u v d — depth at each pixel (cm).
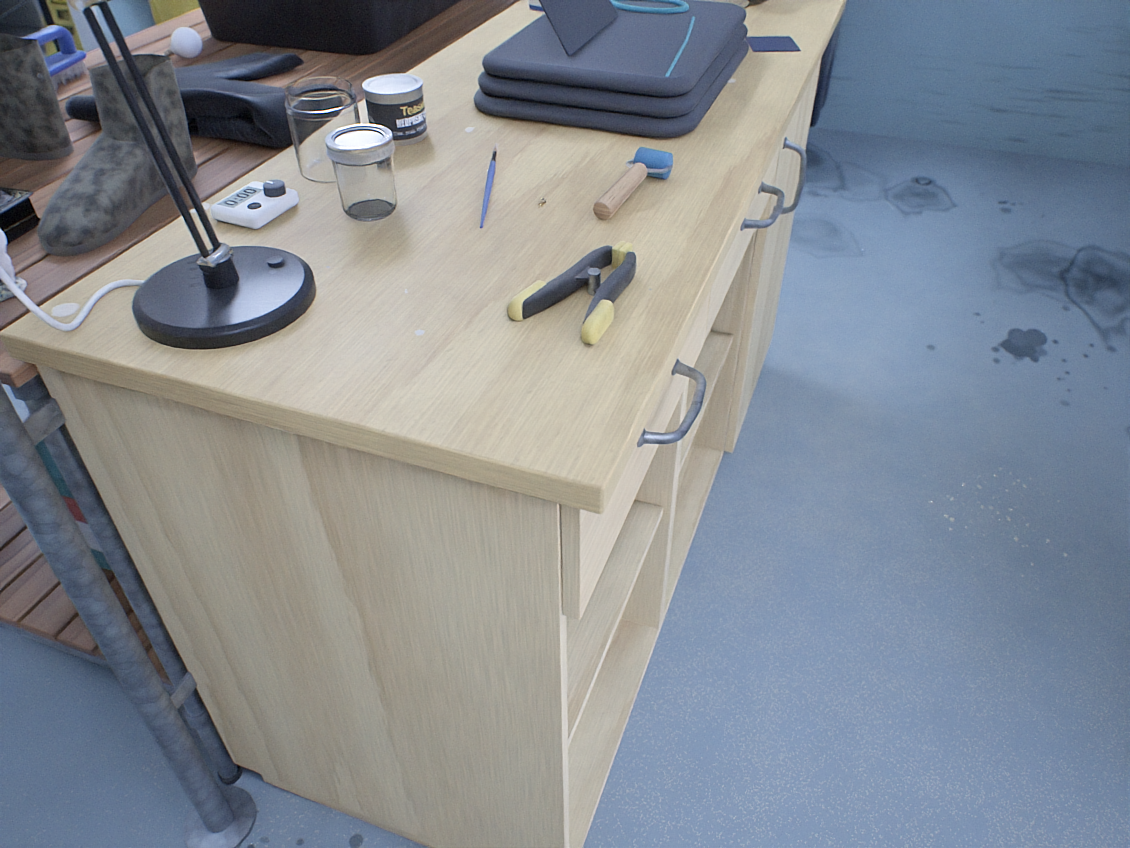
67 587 95.6
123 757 143.9
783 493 191.1
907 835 133.4
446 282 87.1
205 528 92.9
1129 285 258.0
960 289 256.8
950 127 337.3
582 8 125.7
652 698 152.0
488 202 100.3
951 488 192.0
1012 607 166.8
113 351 78.1
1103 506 187.5
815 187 311.0
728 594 169.6
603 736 135.9
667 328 80.5
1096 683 153.8
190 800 127.3
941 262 269.1
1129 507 187.3
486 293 85.4
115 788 139.8
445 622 87.2
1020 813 136.0
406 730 105.6
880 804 137.2
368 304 84.0
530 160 110.2
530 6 163.7
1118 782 139.8
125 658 104.7
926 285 258.6
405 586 85.8
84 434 90.0
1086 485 192.6
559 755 95.7
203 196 114.0
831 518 185.2
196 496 89.5
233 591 99.5
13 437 82.8
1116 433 206.1
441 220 97.5
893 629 163.0
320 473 79.2
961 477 194.7
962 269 265.8
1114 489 191.5
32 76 116.7
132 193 107.3
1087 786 139.3
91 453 91.8
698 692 152.8
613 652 147.9
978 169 322.2
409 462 70.4
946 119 336.1
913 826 134.5
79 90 145.6
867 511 186.7
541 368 75.8
